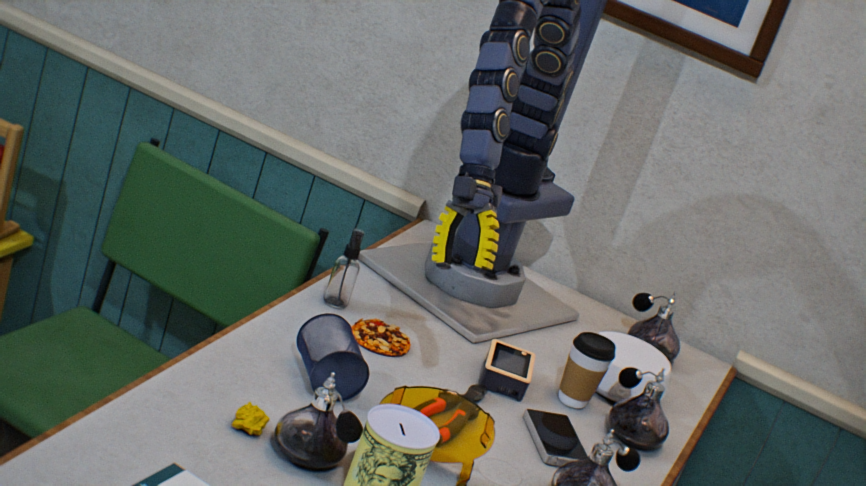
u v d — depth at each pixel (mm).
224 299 2521
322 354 1756
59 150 2782
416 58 2421
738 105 2214
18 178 2847
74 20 2696
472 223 2162
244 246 2496
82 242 2816
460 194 1667
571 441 1858
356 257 2009
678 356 2270
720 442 2363
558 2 1927
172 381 1699
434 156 2454
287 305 1990
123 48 2665
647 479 1856
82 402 2357
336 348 1759
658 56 2247
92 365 2477
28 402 2301
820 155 2180
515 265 2212
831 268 2217
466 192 1665
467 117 1715
